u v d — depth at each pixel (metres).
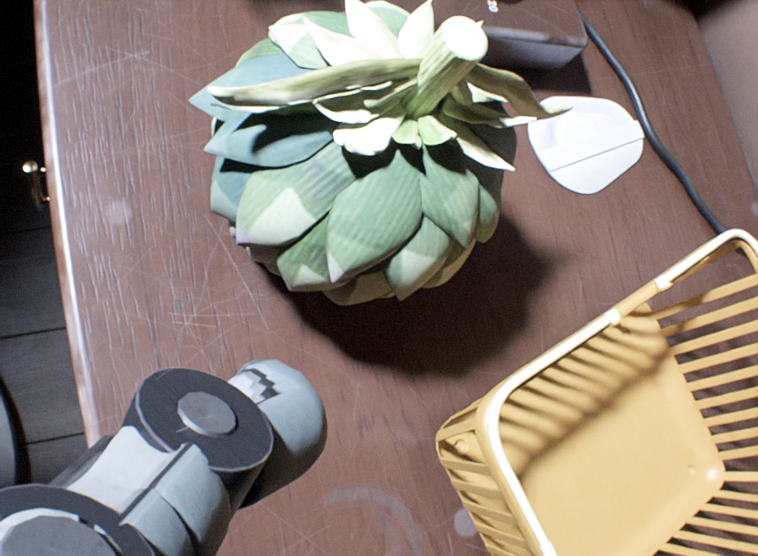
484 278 0.329
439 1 0.315
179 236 0.280
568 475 0.317
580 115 0.378
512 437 0.311
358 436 0.288
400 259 0.222
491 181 0.233
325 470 0.279
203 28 0.306
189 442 0.071
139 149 0.282
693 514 0.329
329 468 0.280
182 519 0.063
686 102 0.421
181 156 0.288
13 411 0.895
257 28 0.317
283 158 0.208
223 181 0.225
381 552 0.279
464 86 0.206
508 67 0.369
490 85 0.212
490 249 0.335
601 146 0.375
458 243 0.235
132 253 0.271
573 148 0.367
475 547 0.294
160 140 0.286
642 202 0.382
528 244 0.344
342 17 0.229
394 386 0.299
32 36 1.028
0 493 0.052
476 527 0.283
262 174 0.213
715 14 0.445
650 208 0.383
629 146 0.385
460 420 0.300
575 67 0.389
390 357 0.302
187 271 0.277
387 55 0.213
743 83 0.436
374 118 0.204
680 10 0.446
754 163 0.439
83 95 0.278
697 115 0.422
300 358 0.286
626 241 0.370
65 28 0.281
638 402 0.343
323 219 0.215
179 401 0.075
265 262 0.241
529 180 0.354
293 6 0.327
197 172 0.289
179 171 0.286
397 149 0.210
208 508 0.066
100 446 0.073
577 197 0.364
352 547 0.275
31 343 0.927
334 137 0.200
